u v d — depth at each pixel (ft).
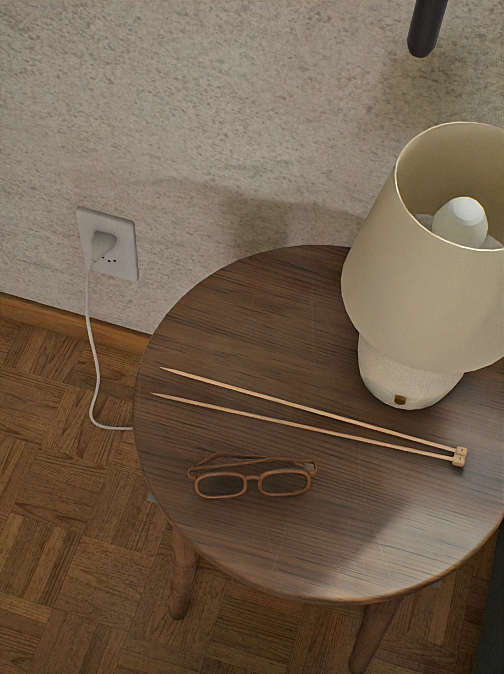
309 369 3.671
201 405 3.563
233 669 4.770
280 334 3.741
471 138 2.944
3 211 4.823
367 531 3.367
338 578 3.279
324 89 3.534
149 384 3.605
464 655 4.860
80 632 4.820
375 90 3.468
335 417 3.559
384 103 3.507
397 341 3.018
